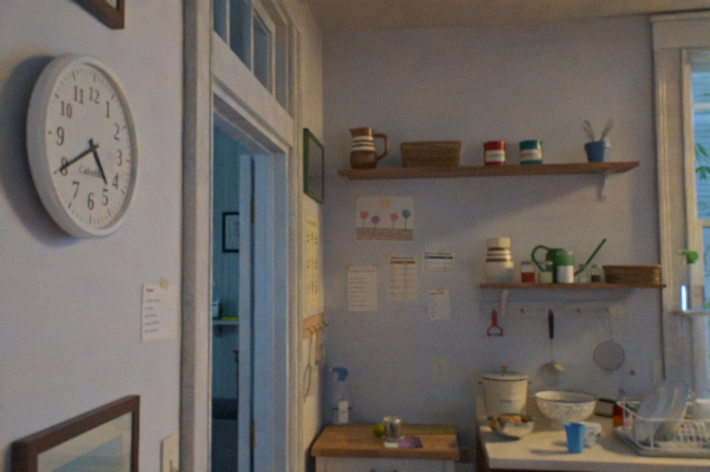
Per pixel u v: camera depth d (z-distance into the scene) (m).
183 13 1.344
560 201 2.935
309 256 2.699
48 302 0.855
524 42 2.998
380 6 2.812
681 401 2.328
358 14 2.896
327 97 3.097
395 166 3.037
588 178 2.926
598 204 2.914
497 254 2.773
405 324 2.988
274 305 2.275
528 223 2.947
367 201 3.042
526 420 2.583
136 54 1.124
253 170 2.392
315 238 2.847
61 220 0.828
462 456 2.922
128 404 1.028
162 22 1.237
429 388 2.958
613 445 2.412
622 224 2.897
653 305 2.861
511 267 2.772
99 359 0.984
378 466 2.509
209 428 1.399
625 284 2.651
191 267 1.313
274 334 2.269
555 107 2.963
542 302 2.903
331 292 3.039
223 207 3.751
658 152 2.868
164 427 1.218
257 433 2.255
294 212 2.319
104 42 1.014
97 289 0.980
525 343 2.917
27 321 0.811
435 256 2.988
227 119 1.776
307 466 2.601
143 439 1.130
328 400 3.011
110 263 1.021
